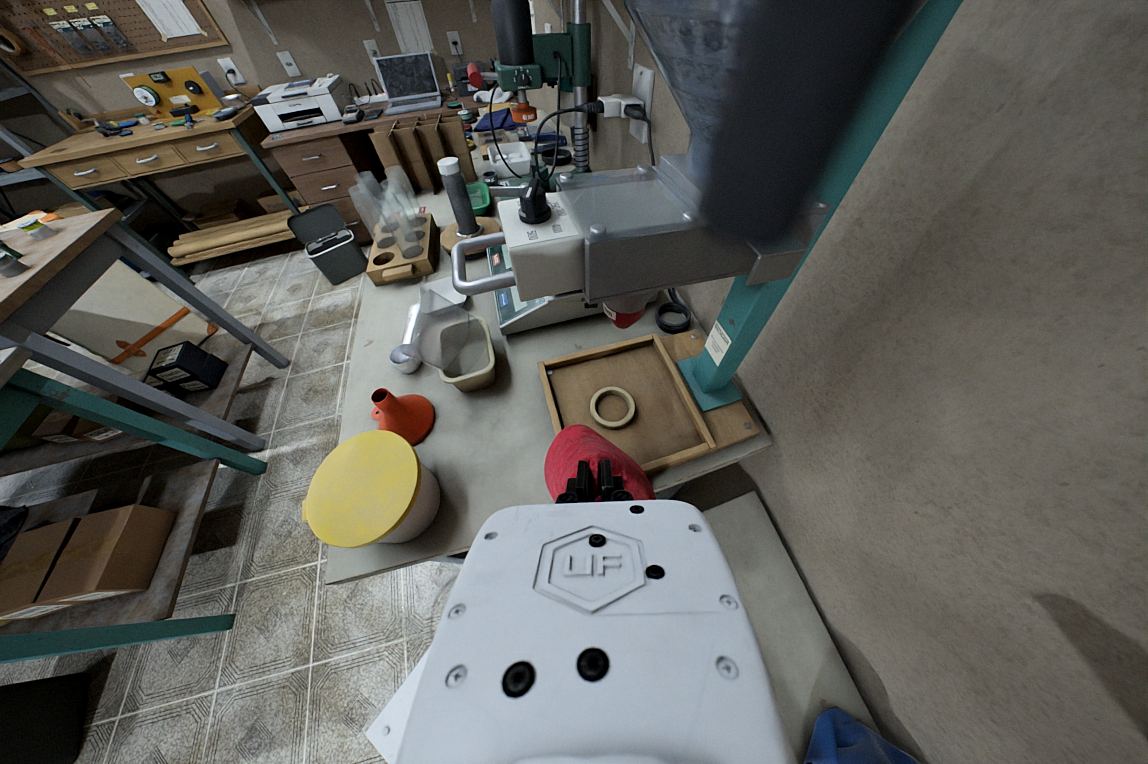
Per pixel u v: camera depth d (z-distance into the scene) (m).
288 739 0.760
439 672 0.068
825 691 0.345
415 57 1.624
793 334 0.364
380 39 1.643
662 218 0.185
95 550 0.722
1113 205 0.124
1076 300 0.143
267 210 1.993
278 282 1.919
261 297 1.836
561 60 0.548
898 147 0.206
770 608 0.401
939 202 0.193
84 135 1.375
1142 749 0.139
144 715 0.758
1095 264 0.134
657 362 0.482
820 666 0.360
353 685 0.845
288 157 1.546
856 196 0.247
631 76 0.546
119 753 0.706
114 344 1.275
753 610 0.400
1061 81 0.128
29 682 0.686
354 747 0.763
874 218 0.238
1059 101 0.131
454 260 0.192
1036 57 0.133
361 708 0.815
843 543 0.350
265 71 1.571
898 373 0.252
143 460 1.213
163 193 1.808
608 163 0.781
